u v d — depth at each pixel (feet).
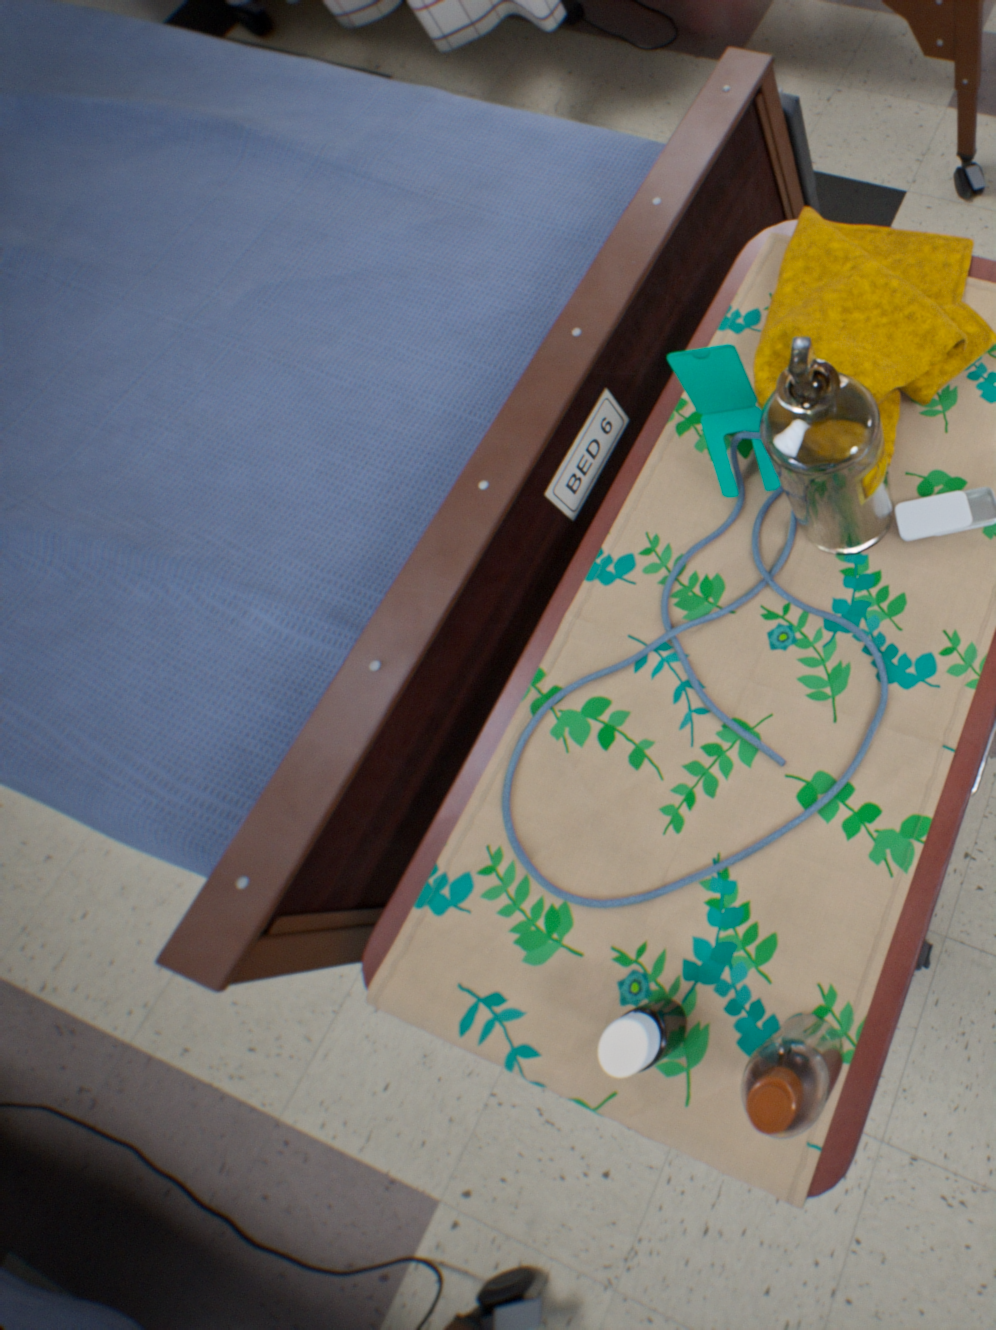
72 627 2.354
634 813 1.842
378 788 1.898
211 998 4.137
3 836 4.515
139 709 2.249
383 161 3.035
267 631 2.324
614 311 2.217
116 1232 3.765
